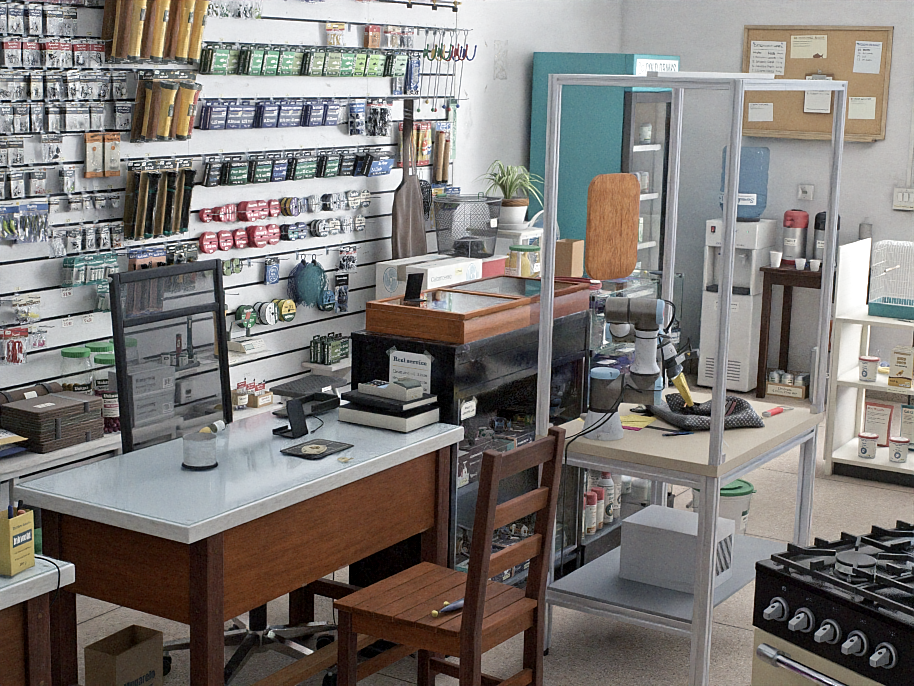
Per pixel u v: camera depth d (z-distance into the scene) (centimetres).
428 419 445.5
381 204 704.6
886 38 823.1
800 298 871.8
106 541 371.1
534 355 492.4
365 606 382.7
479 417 536.8
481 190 786.2
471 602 364.6
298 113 635.2
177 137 561.4
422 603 385.9
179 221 582.1
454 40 742.2
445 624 371.8
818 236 840.0
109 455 568.2
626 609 449.8
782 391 854.0
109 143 543.3
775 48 856.2
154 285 441.8
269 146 628.2
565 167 803.7
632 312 444.2
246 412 595.9
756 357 864.6
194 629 358.0
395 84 699.5
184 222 579.2
